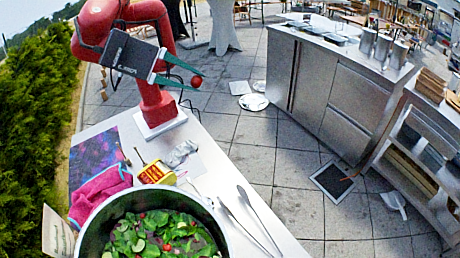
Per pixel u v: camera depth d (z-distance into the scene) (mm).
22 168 1058
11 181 798
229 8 2864
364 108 1154
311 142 1766
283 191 1431
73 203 511
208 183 605
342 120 1374
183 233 417
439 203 894
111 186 583
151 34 5076
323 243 1101
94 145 753
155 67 651
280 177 1525
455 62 3488
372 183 1372
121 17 471
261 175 1552
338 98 1331
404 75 954
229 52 3427
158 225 430
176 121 804
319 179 1475
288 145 1760
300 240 1143
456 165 784
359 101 1171
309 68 1463
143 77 383
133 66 367
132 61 363
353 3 6777
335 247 1064
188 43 3804
